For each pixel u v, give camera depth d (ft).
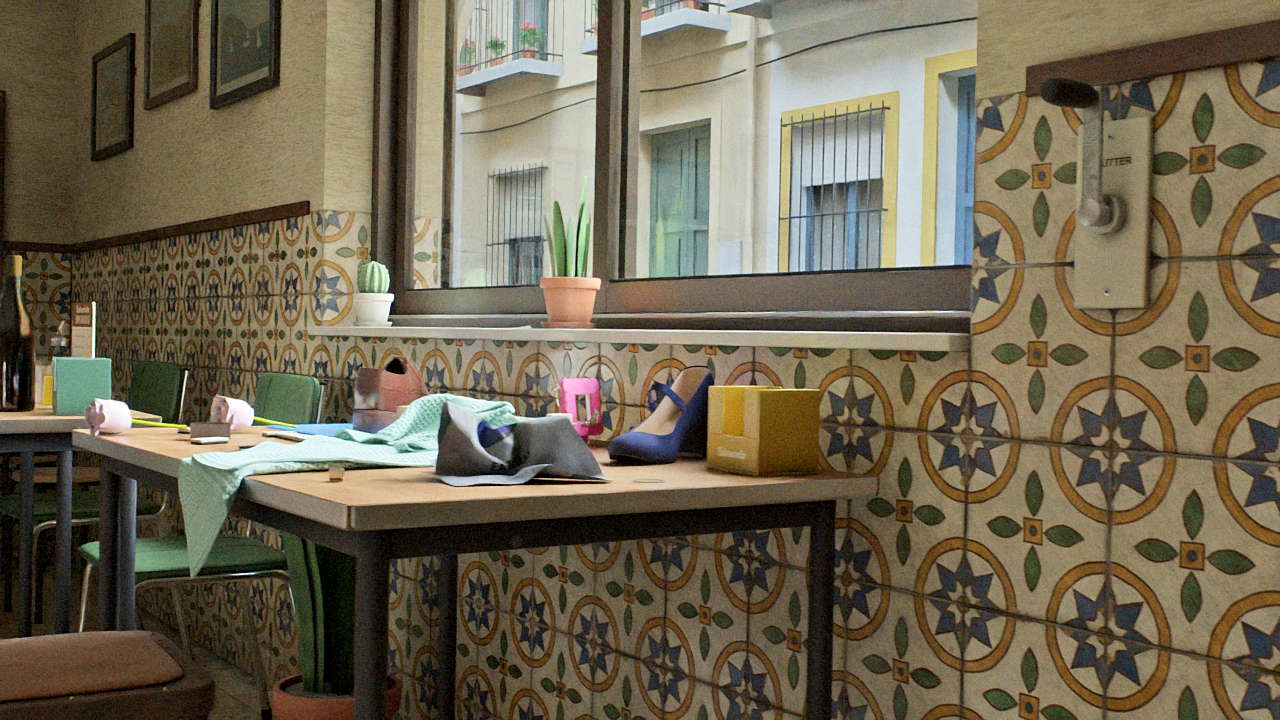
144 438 6.774
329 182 10.814
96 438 6.829
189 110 13.608
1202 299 4.600
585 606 7.665
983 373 5.362
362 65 10.948
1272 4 4.408
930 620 5.574
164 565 9.008
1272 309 4.398
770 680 6.377
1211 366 4.570
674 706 6.981
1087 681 4.956
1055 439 5.081
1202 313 4.599
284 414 9.805
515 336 8.097
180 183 13.825
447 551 4.657
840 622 6.001
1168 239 4.706
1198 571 4.602
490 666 8.540
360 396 7.269
